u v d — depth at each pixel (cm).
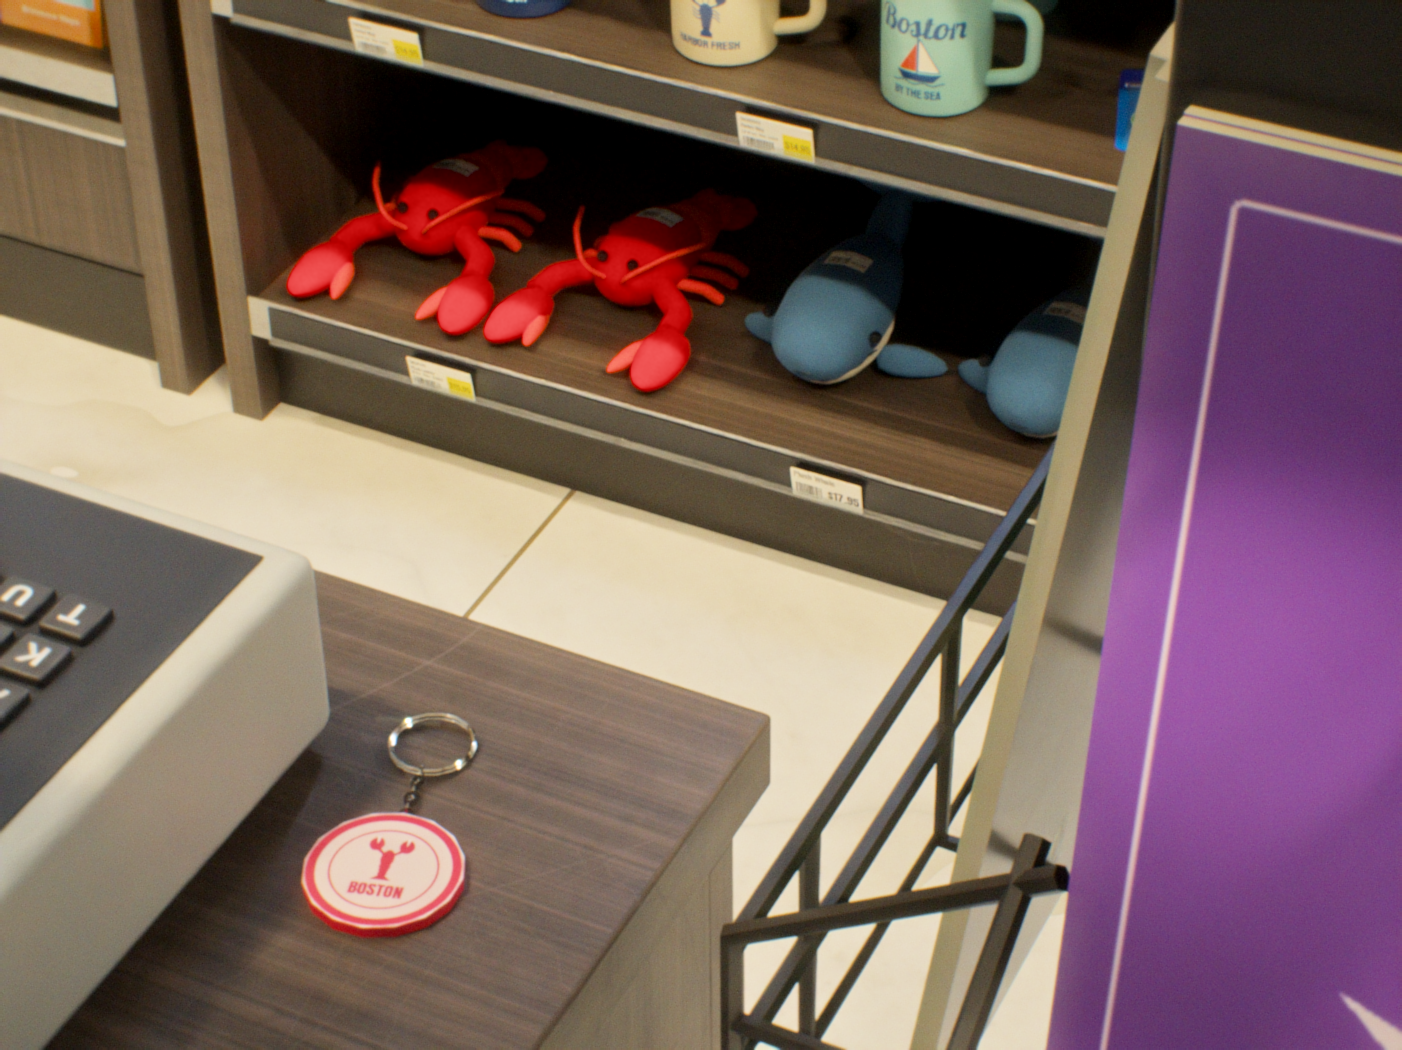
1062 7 223.5
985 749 36.4
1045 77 215.4
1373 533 29.9
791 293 234.3
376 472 248.7
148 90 238.8
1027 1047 198.7
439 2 224.9
